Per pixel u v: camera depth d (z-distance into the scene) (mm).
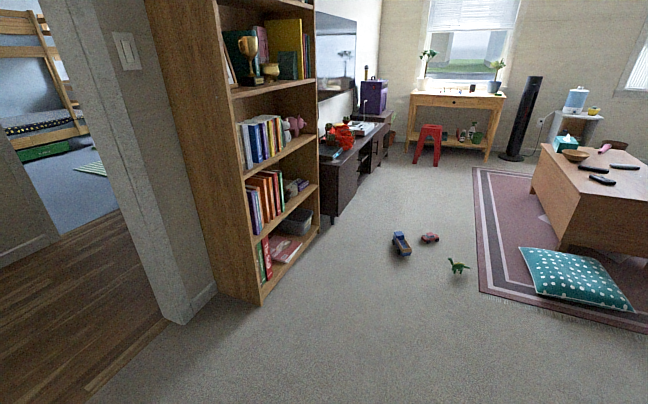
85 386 1167
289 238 1953
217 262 1498
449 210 2408
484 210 2390
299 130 1804
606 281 1515
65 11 814
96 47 875
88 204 2571
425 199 2589
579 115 3089
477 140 3416
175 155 1218
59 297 1594
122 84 976
